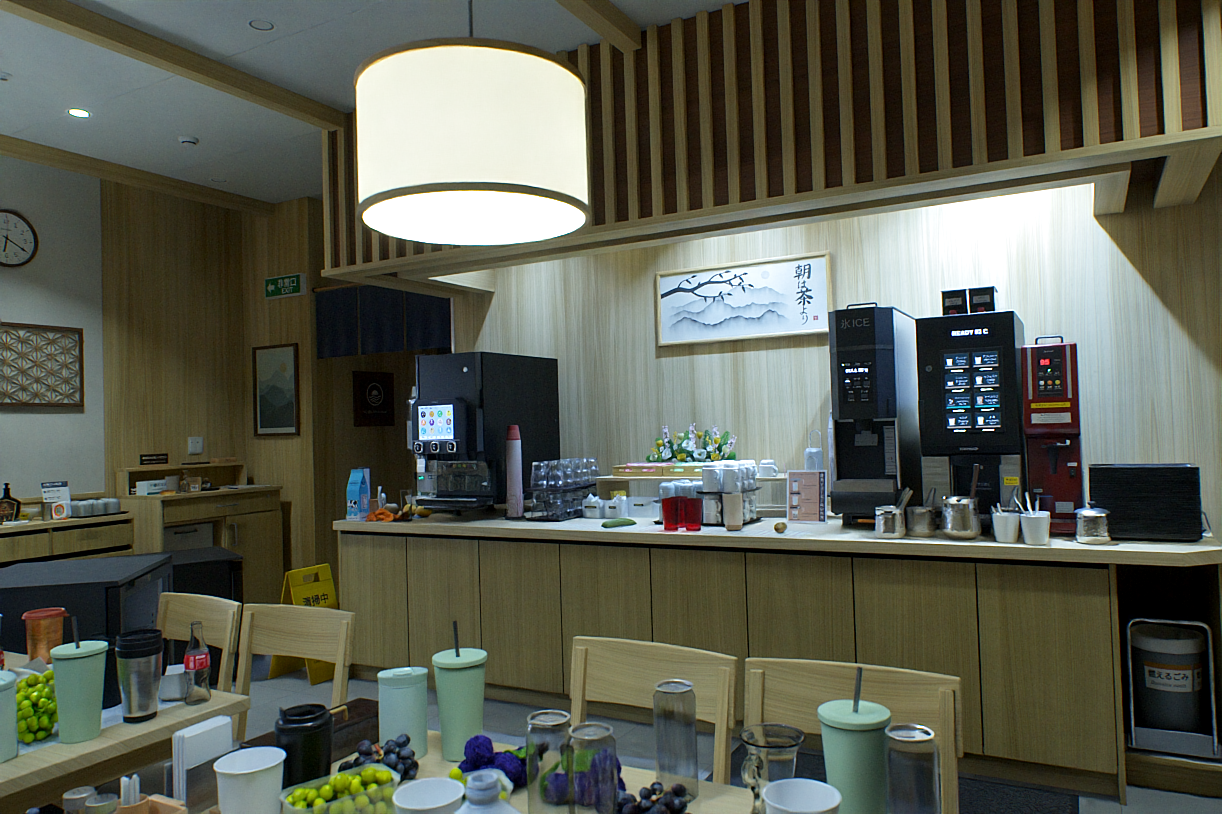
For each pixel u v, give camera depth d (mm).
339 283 6359
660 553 3639
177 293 5978
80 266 5407
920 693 1655
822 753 3339
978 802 2864
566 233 1240
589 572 3806
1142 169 3480
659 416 4767
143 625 3256
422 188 1004
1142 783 2964
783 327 4414
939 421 3398
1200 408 3566
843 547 3237
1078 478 3235
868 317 3475
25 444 5086
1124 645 3689
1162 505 2942
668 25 3659
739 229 3802
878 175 3204
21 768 1528
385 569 4388
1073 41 2922
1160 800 2849
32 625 2096
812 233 4360
